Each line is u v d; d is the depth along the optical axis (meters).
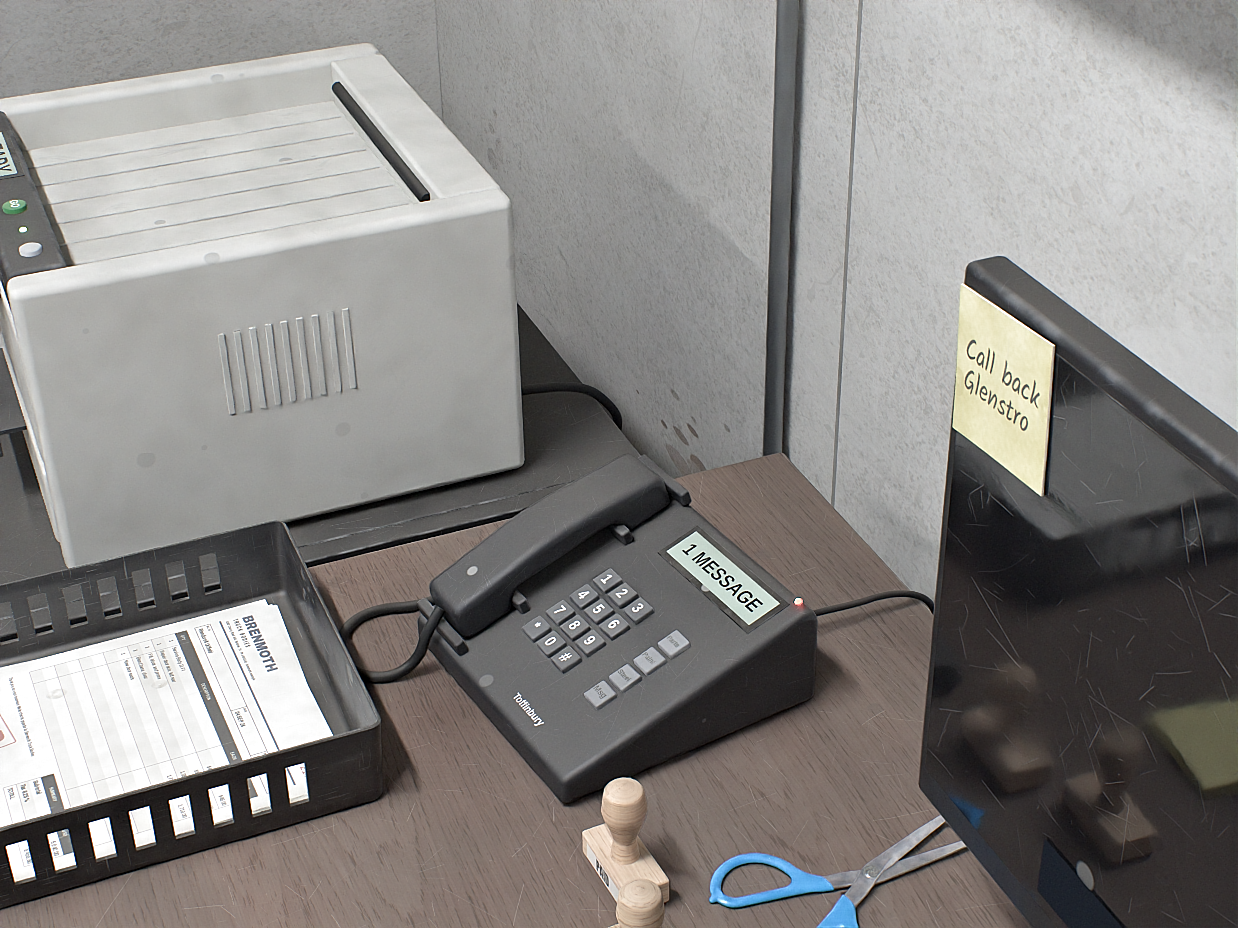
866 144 1.526
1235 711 0.781
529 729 1.256
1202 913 0.837
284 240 1.431
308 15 2.489
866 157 1.531
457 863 1.191
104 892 1.175
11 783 1.248
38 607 1.477
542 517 1.344
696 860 1.190
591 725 1.244
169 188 1.604
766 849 1.197
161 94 1.698
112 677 1.337
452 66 2.541
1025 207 1.332
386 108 1.645
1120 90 1.203
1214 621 0.781
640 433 2.174
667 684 1.252
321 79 1.749
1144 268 1.220
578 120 2.135
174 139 1.691
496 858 1.194
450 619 1.328
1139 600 0.828
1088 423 0.834
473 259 1.498
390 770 1.263
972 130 1.374
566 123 2.174
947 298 1.461
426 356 1.525
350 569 1.453
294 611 1.401
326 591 1.430
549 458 1.645
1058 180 1.288
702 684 1.246
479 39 2.405
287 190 1.598
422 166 1.543
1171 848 0.848
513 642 1.318
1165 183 1.181
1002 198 1.357
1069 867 0.934
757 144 1.714
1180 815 0.836
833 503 1.733
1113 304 1.260
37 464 1.524
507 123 2.375
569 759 1.228
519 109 2.319
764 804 1.231
